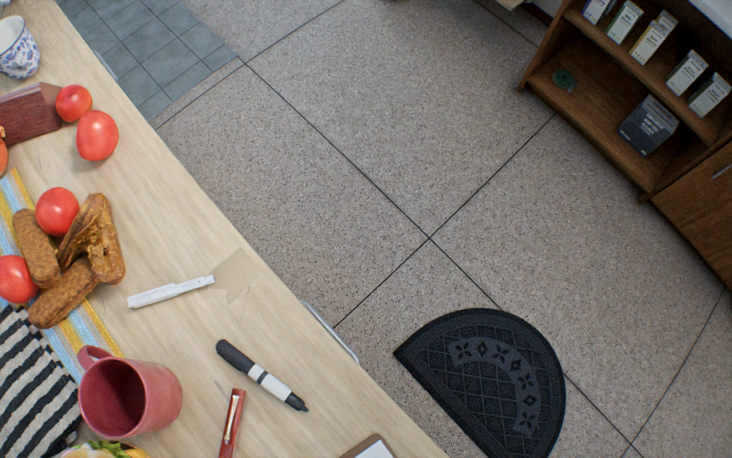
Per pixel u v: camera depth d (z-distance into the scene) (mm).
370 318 1361
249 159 1527
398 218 1469
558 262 1434
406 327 1354
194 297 509
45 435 418
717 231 1241
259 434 461
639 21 1250
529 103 1642
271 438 460
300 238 1439
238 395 459
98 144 521
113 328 492
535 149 1574
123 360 388
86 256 493
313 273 1402
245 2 1785
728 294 1406
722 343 1343
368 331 1348
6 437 405
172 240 531
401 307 1374
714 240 1274
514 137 1587
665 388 1292
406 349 1325
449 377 1301
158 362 482
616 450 1227
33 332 473
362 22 1752
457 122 1599
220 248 529
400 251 1433
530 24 1791
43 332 481
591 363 1323
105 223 464
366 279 1400
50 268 452
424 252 1434
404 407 1275
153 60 1669
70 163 563
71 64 624
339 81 1645
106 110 593
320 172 1517
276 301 510
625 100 1557
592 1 1171
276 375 483
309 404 474
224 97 1612
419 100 1626
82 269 482
